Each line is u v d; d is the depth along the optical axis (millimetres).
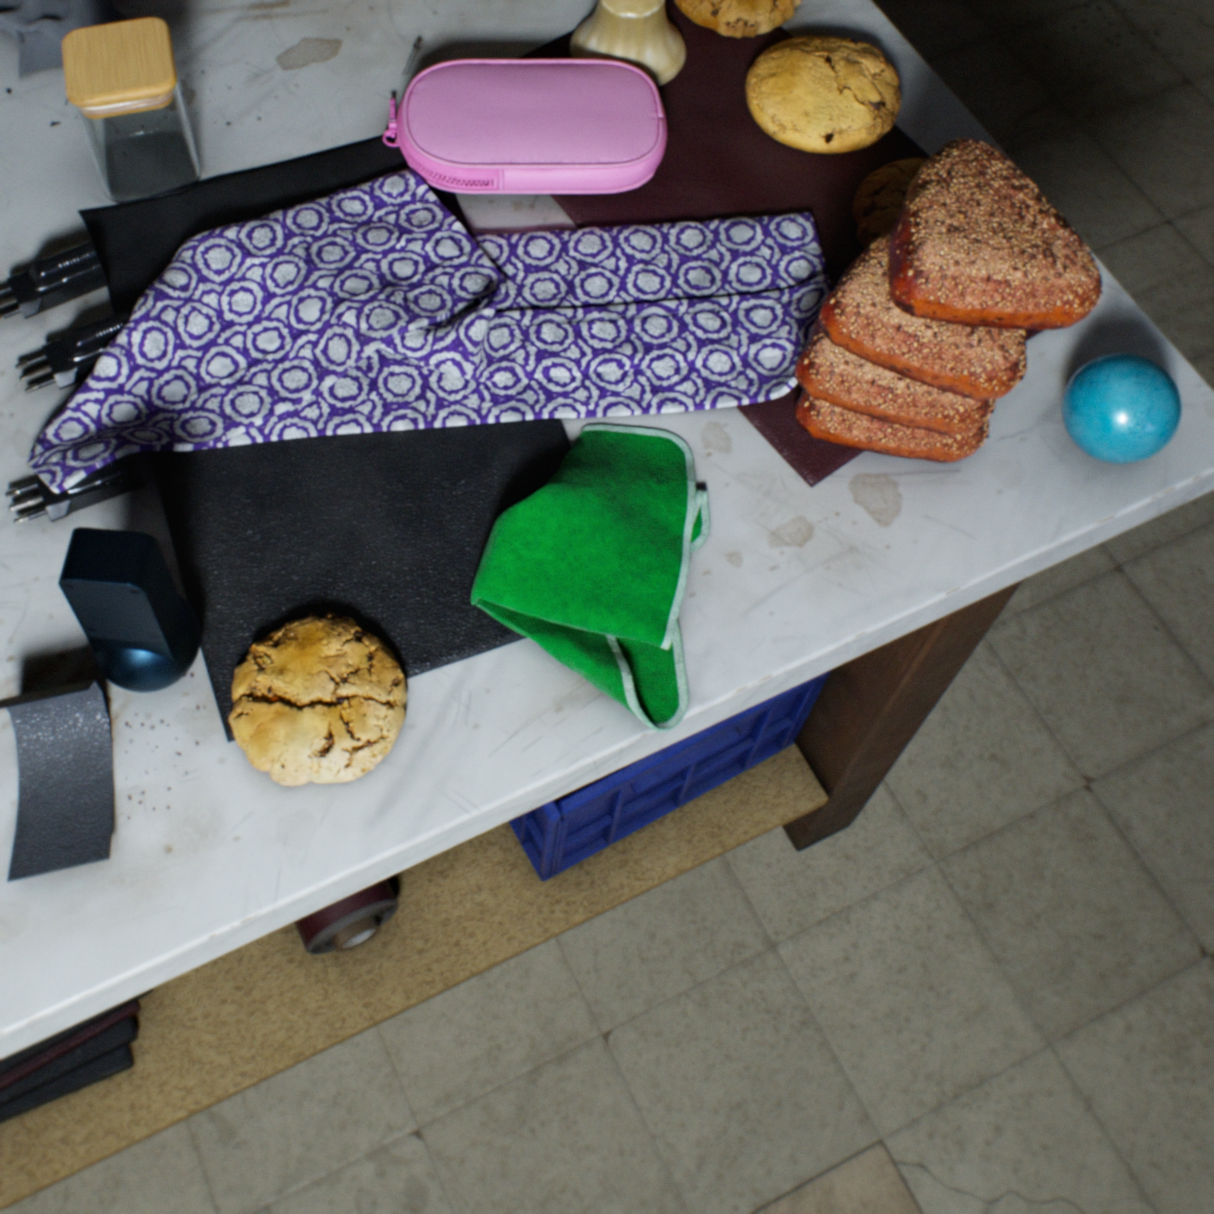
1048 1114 1464
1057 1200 1424
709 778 1419
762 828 1412
